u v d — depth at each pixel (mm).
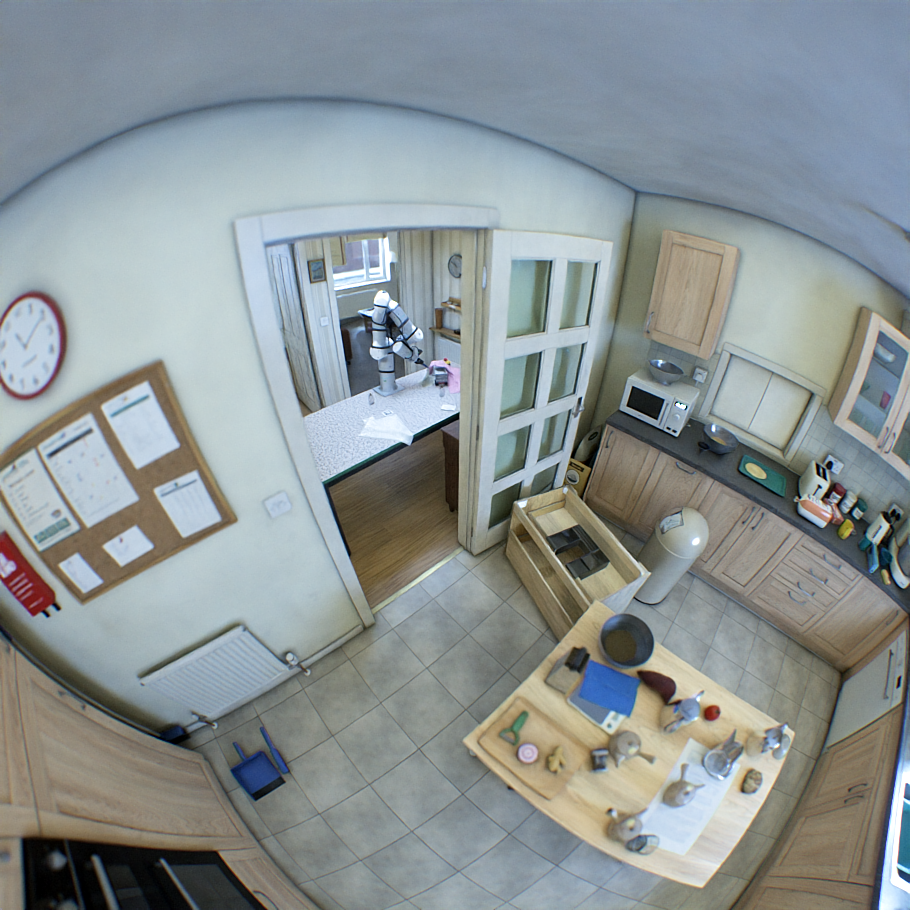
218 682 1132
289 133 566
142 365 609
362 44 313
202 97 317
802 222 867
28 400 369
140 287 524
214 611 1055
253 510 1031
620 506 2378
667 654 1035
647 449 2023
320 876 611
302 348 3281
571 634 1152
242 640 1157
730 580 1805
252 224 638
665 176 1164
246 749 1156
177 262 565
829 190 373
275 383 894
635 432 2014
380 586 2117
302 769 1139
